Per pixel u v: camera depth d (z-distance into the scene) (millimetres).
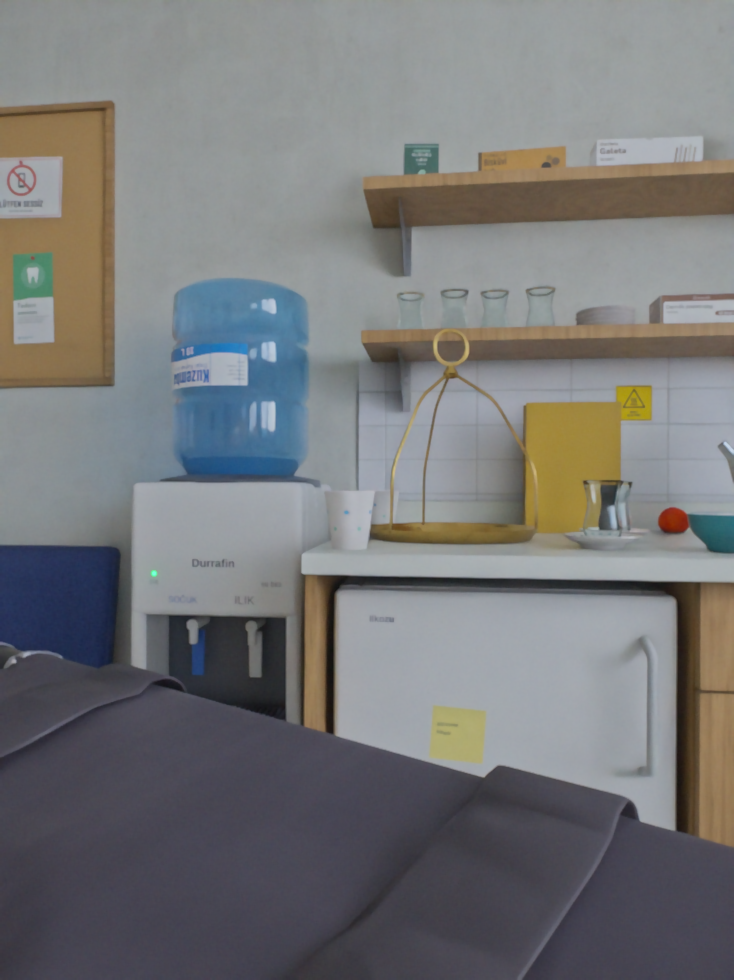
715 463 1431
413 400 1501
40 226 1596
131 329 1581
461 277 1496
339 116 1525
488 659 955
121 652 1586
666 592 1026
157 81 1572
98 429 1591
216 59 1556
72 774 247
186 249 1565
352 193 1522
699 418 1434
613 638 937
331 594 1049
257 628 1233
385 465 1508
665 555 889
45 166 1594
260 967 152
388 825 200
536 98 1477
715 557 865
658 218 1450
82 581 1502
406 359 1470
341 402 1527
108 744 264
